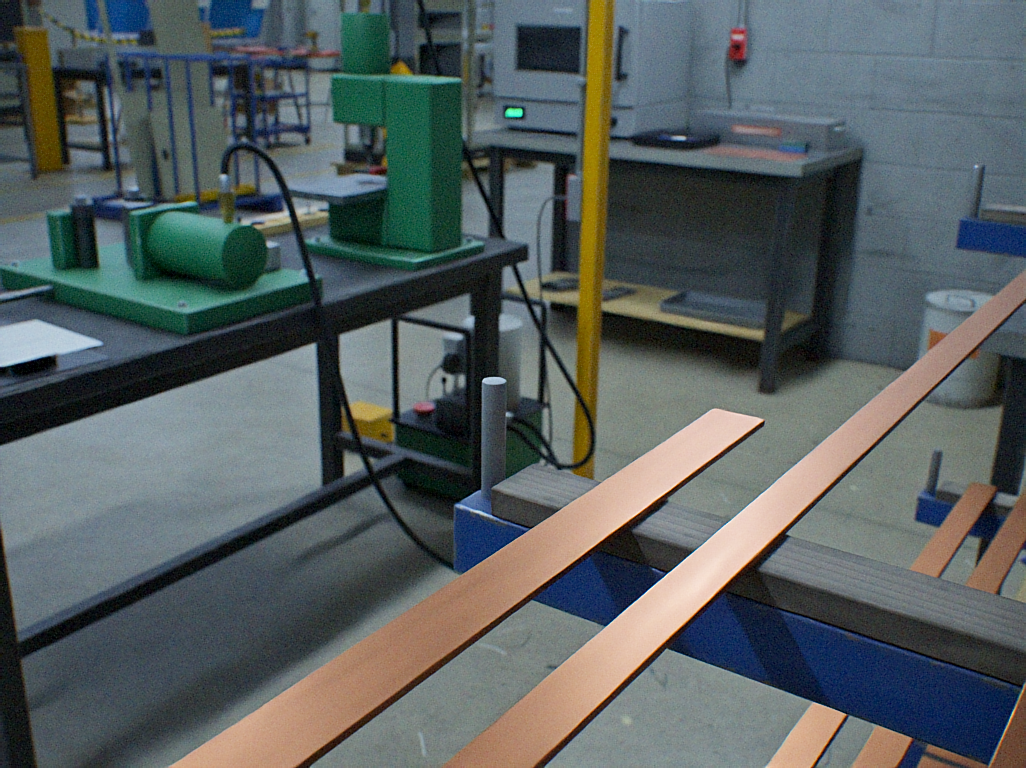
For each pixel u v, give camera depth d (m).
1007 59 3.907
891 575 0.592
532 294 4.676
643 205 4.876
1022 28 3.855
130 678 2.324
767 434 3.719
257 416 3.789
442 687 2.314
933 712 0.559
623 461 3.476
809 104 4.345
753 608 0.604
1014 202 4.017
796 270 4.554
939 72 4.045
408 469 3.031
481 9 20.668
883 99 4.181
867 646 0.571
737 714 2.245
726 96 4.528
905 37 4.079
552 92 4.375
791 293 4.593
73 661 2.379
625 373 4.305
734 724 2.214
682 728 2.198
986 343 2.071
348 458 3.458
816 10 4.235
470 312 3.406
